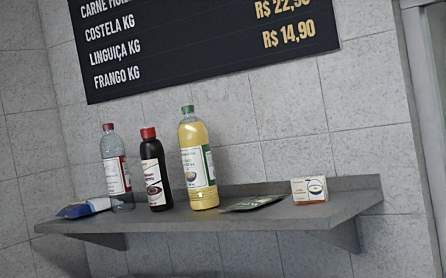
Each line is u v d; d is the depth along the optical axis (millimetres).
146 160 1583
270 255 1570
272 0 1435
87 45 1867
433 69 1306
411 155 1295
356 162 1377
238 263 1642
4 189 1844
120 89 1807
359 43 1328
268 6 1444
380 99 1318
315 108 1421
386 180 1339
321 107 1410
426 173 1319
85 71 1892
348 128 1376
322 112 1411
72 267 2004
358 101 1351
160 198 1585
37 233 1755
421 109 1303
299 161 1471
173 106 1699
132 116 1808
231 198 1600
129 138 1831
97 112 1904
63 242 1987
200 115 1643
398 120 1300
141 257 1882
